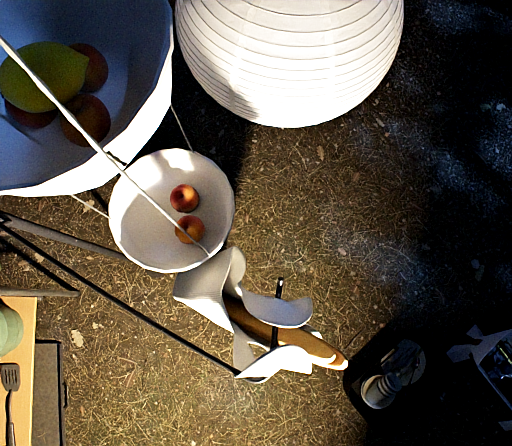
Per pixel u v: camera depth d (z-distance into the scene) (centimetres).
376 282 158.3
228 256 78.4
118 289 156.8
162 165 87.3
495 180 168.7
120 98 36.1
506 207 165.7
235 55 50.0
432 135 172.6
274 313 47.2
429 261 160.0
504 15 187.9
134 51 36.0
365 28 48.0
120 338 152.8
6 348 112.5
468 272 159.1
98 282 157.4
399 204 165.4
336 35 47.2
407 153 170.2
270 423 146.6
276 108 56.5
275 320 46.6
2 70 27.0
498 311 150.3
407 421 130.3
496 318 146.5
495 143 172.5
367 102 175.4
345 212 164.1
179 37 58.1
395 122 173.6
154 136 170.8
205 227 90.5
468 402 148.3
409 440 145.1
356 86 54.8
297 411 147.3
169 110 173.3
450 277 159.1
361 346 152.5
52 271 158.0
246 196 165.5
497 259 160.2
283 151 169.8
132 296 156.4
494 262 160.4
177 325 154.2
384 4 48.4
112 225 79.2
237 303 99.9
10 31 34.0
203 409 147.6
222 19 48.0
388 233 162.7
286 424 146.6
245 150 169.8
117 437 144.5
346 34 47.4
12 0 32.0
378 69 54.6
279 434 145.8
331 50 48.2
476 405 148.0
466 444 144.3
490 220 163.8
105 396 147.6
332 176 167.3
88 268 158.5
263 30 46.8
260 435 145.2
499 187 167.3
